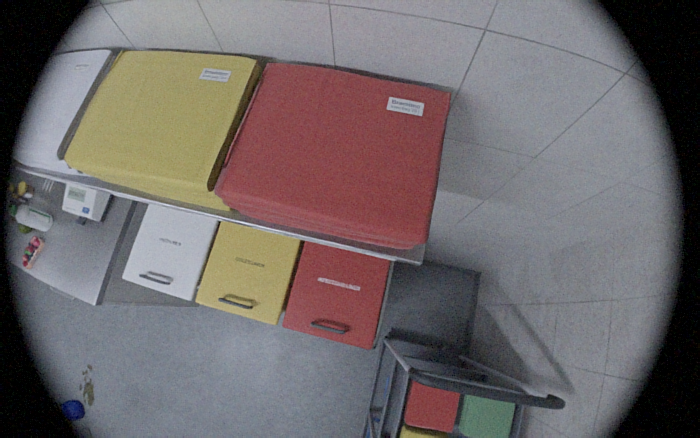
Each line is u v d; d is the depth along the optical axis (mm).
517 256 1235
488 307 1515
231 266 984
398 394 1212
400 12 346
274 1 367
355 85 421
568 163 542
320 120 407
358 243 459
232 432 1639
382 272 958
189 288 970
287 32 416
